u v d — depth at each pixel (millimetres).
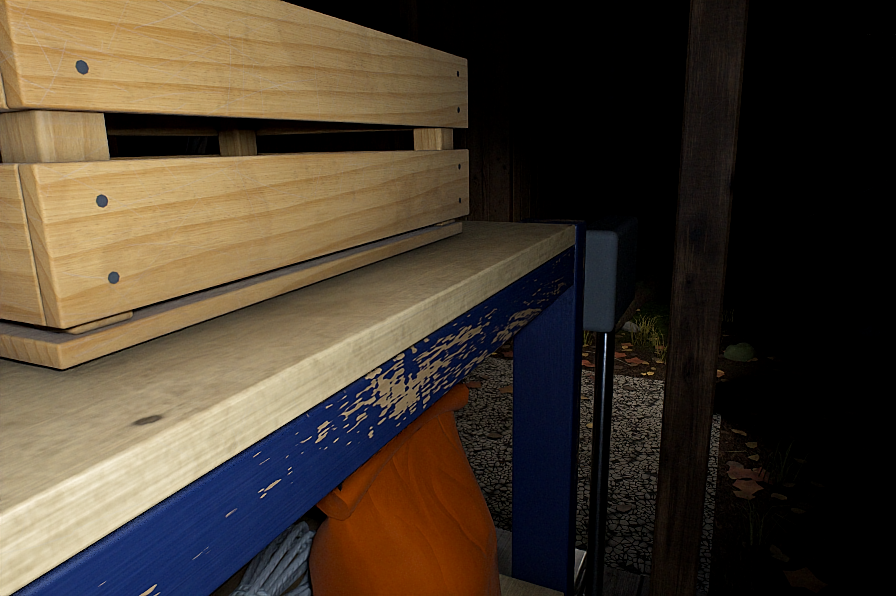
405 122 380
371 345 248
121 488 147
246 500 188
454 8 3769
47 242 183
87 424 164
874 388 2431
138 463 151
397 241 397
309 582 616
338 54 310
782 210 8268
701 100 1014
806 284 3882
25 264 190
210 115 237
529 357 605
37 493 130
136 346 229
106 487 144
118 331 214
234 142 531
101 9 192
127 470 148
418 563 461
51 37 178
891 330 3144
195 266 236
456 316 324
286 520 207
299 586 620
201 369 204
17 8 169
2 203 188
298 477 211
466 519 518
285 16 271
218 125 534
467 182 480
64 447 151
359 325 251
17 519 125
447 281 330
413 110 389
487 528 533
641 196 9582
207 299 251
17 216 186
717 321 1082
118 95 200
